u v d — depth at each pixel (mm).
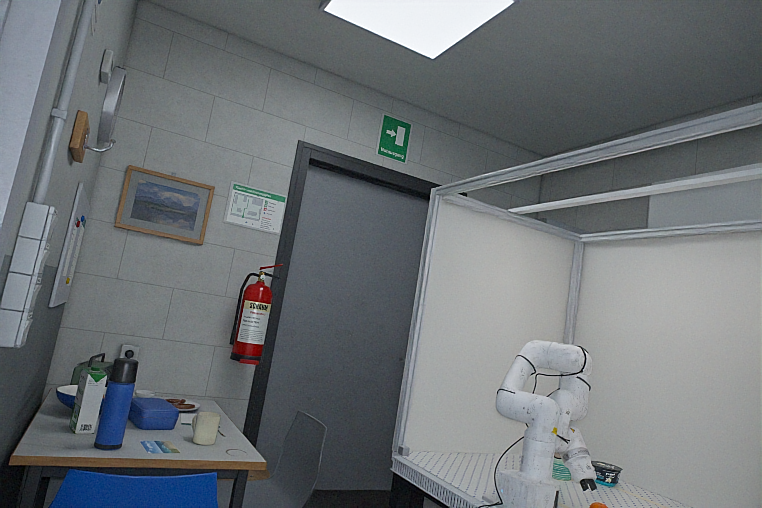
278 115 2790
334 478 2921
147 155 2481
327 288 2954
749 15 1944
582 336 2127
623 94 2659
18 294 928
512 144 3546
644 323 1906
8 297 921
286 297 2841
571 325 2156
